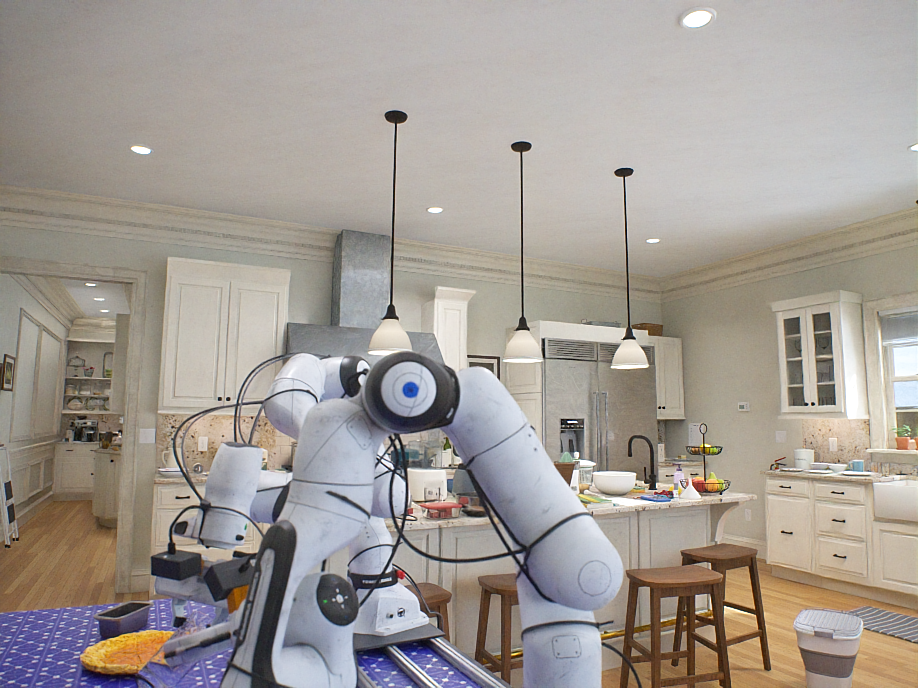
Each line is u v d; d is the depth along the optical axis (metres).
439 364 0.796
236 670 0.692
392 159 3.858
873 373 4.988
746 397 6.141
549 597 0.864
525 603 0.866
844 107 3.097
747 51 2.647
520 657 2.941
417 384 0.747
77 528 7.012
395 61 2.779
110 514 7.077
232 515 1.016
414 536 2.843
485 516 2.744
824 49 2.605
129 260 4.771
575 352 5.796
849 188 4.200
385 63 2.795
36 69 2.779
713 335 6.571
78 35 2.533
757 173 3.990
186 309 4.615
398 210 4.812
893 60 2.657
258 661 0.684
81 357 10.027
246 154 3.775
